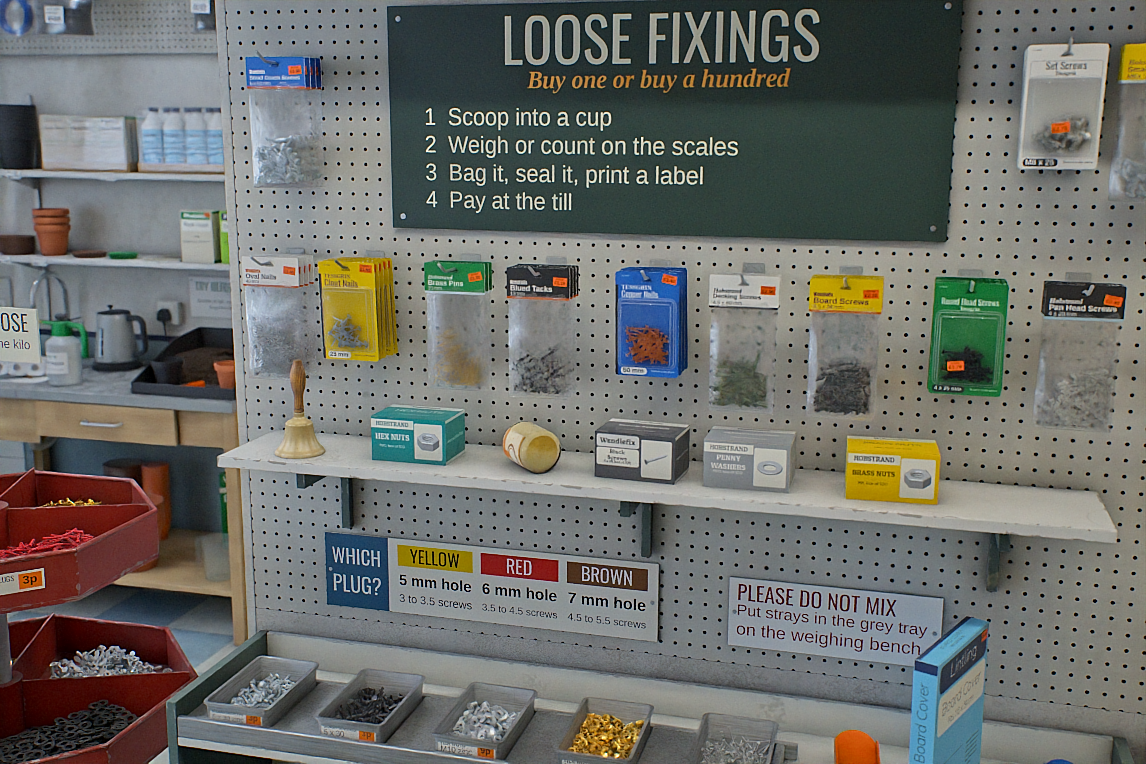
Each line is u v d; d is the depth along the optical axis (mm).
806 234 1903
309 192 2124
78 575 2176
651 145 1941
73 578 2172
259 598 2308
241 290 2195
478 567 2168
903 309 1894
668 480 1886
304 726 2014
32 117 4679
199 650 4293
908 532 1957
